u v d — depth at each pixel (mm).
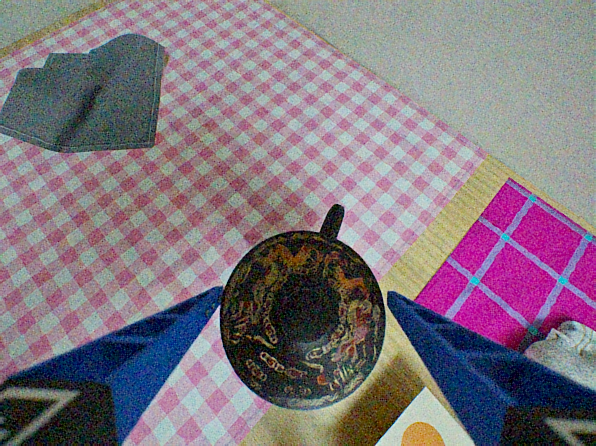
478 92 255
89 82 277
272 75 324
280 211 259
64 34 344
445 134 296
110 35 344
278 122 298
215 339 217
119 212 256
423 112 307
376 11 273
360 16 290
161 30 349
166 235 249
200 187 267
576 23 177
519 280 239
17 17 339
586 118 208
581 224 260
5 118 243
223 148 285
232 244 247
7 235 246
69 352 59
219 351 214
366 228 254
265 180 271
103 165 275
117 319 222
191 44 341
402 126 299
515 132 255
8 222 251
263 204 262
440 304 230
